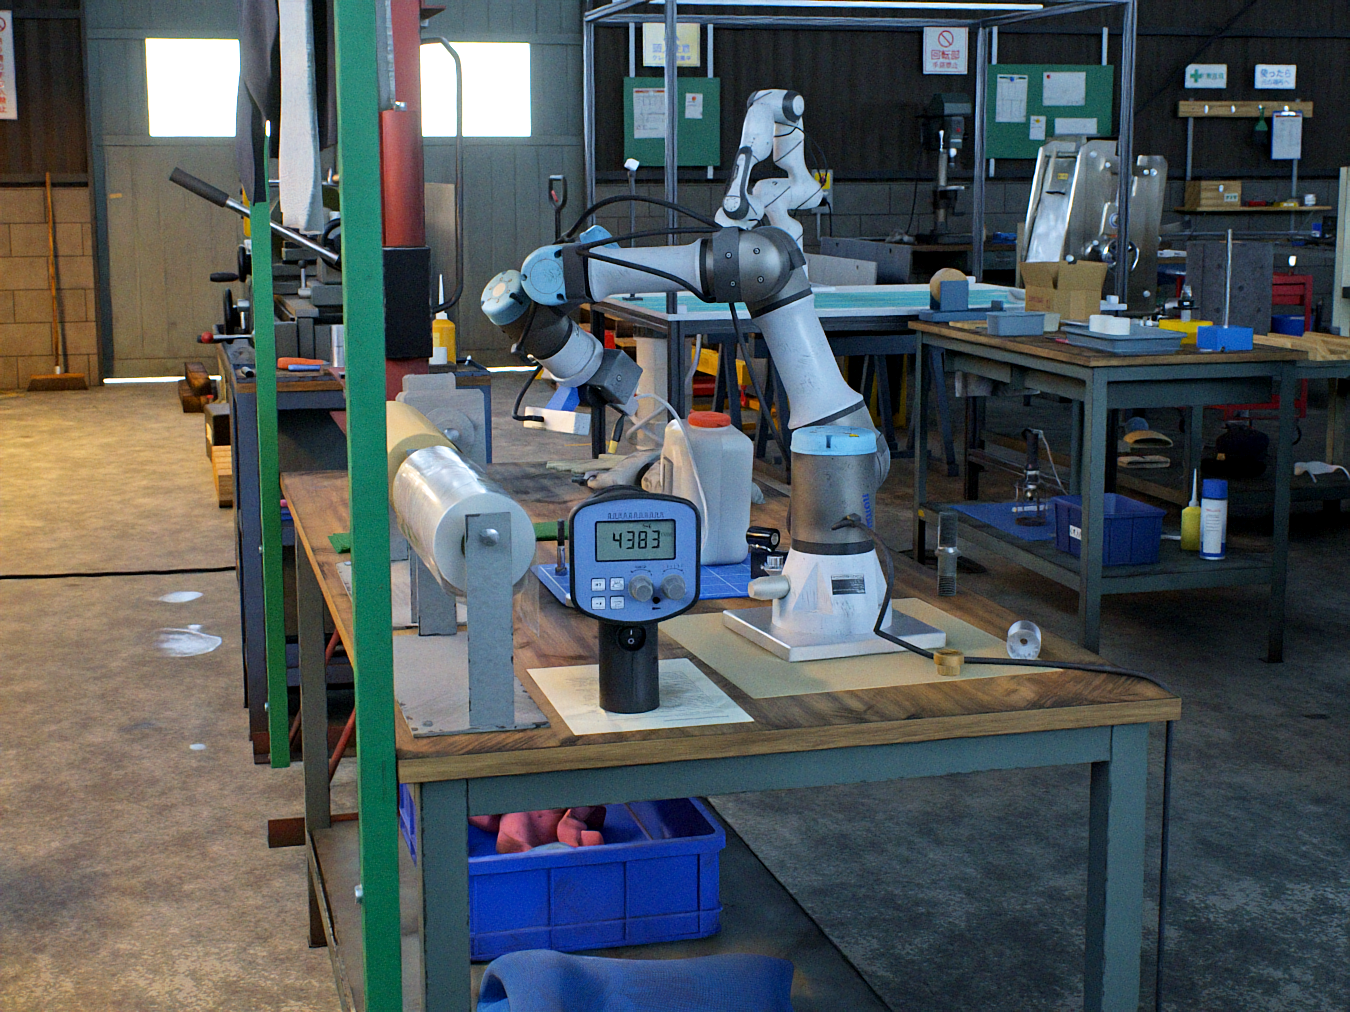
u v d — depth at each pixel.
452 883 1.723
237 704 4.838
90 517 7.435
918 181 13.138
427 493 1.851
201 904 3.526
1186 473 6.740
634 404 2.382
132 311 12.080
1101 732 1.865
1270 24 13.633
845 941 3.347
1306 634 5.518
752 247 2.047
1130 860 1.895
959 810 4.025
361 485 1.632
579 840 3.135
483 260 12.585
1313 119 13.839
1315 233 11.456
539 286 2.088
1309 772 4.267
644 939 2.796
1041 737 1.849
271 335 3.180
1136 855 1.896
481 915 2.733
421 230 3.708
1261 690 4.933
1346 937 3.357
